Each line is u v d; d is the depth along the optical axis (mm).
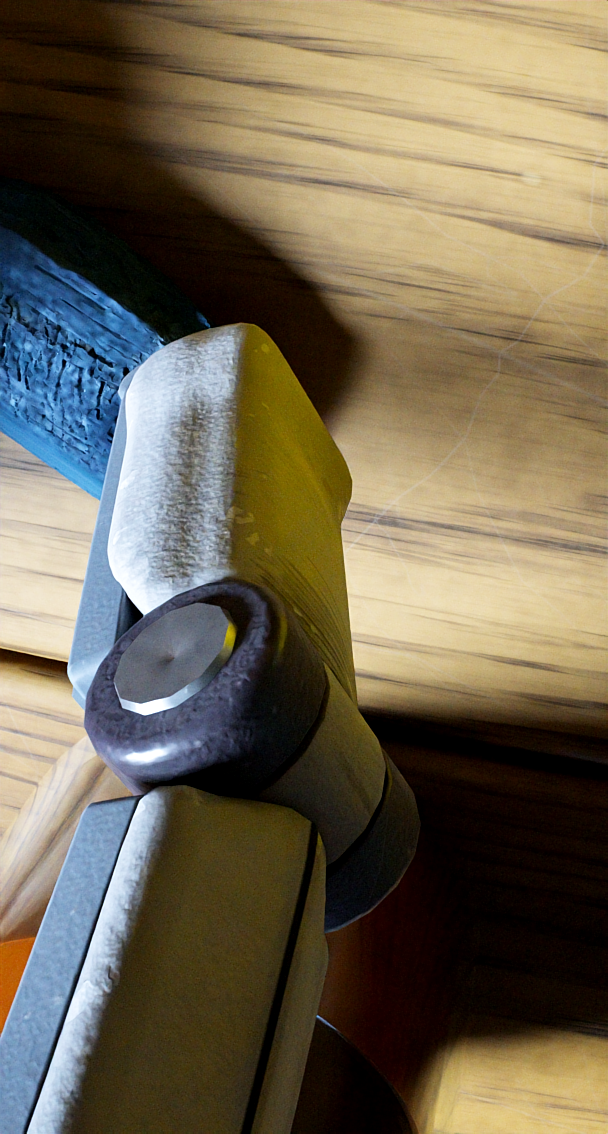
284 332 139
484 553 145
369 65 124
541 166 125
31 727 169
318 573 72
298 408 87
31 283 123
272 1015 51
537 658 149
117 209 137
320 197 131
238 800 56
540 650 148
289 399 86
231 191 133
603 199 125
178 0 125
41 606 161
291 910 55
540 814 158
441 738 162
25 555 158
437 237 131
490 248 130
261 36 125
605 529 140
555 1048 175
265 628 58
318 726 59
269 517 71
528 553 144
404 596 149
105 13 127
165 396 83
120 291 124
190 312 127
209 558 67
